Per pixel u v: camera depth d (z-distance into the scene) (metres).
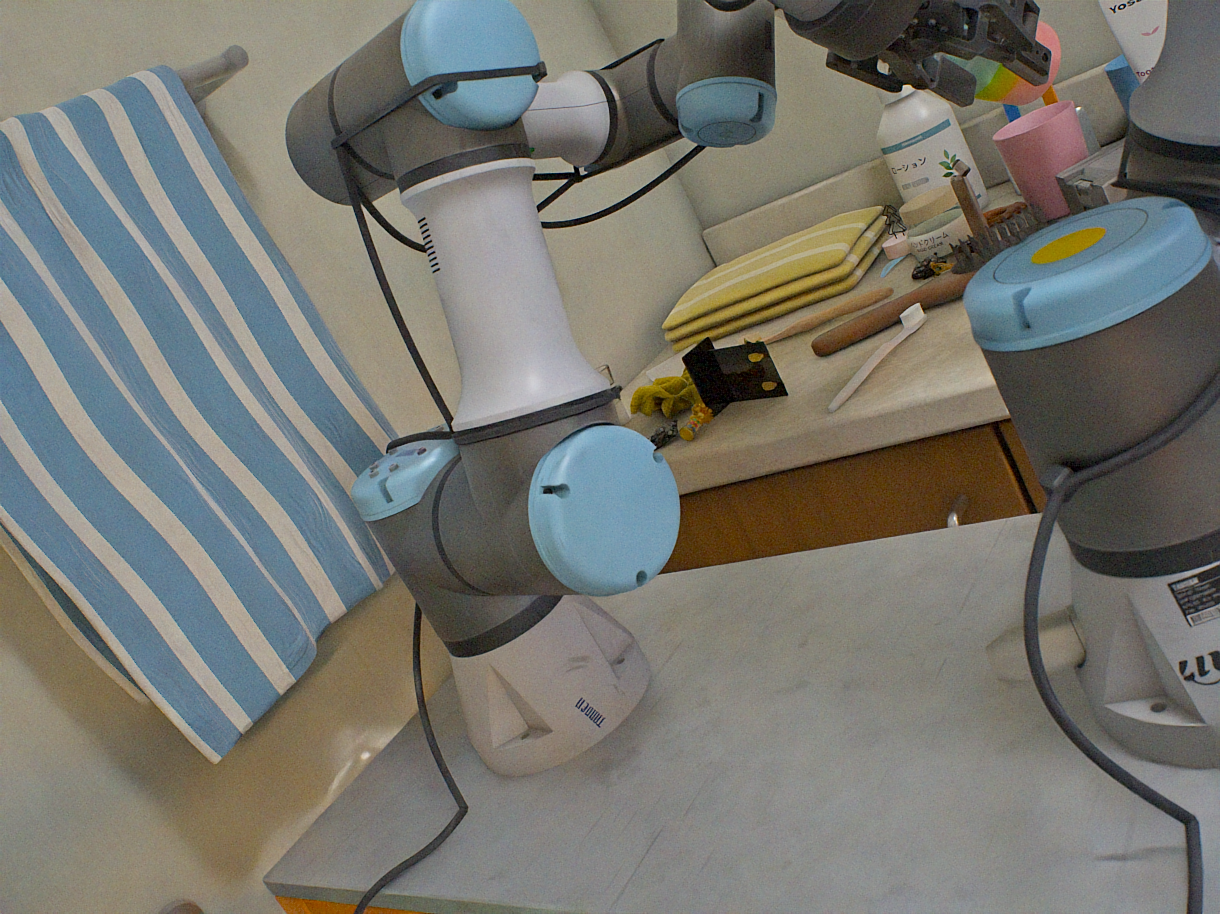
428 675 1.017
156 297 0.788
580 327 1.262
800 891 0.523
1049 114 1.058
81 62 0.891
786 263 1.202
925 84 0.777
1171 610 0.458
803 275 1.183
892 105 1.179
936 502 0.887
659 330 1.366
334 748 0.933
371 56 0.614
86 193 0.769
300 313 0.882
